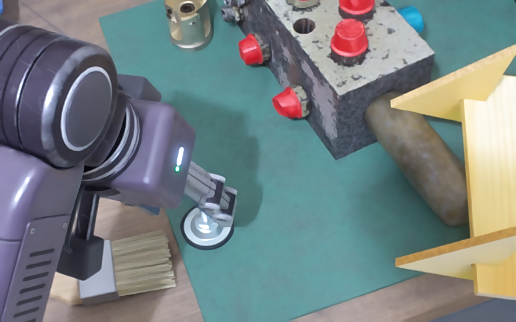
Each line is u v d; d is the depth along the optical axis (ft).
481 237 1.993
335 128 2.491
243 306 2.347
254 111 2.768
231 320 2.325
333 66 2.424
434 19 2.926
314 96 2.552
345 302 2.334
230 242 2.477
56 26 3.144
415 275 2.346
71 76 1.375
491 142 2.267
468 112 2.302
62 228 1.525
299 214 2.508
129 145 1.657
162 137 1.700
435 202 2.265
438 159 2.287
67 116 1.389
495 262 2.084
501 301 2.422
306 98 2.584
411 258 2.144
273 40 2.704
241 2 2.761
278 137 2.692
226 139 2.711
